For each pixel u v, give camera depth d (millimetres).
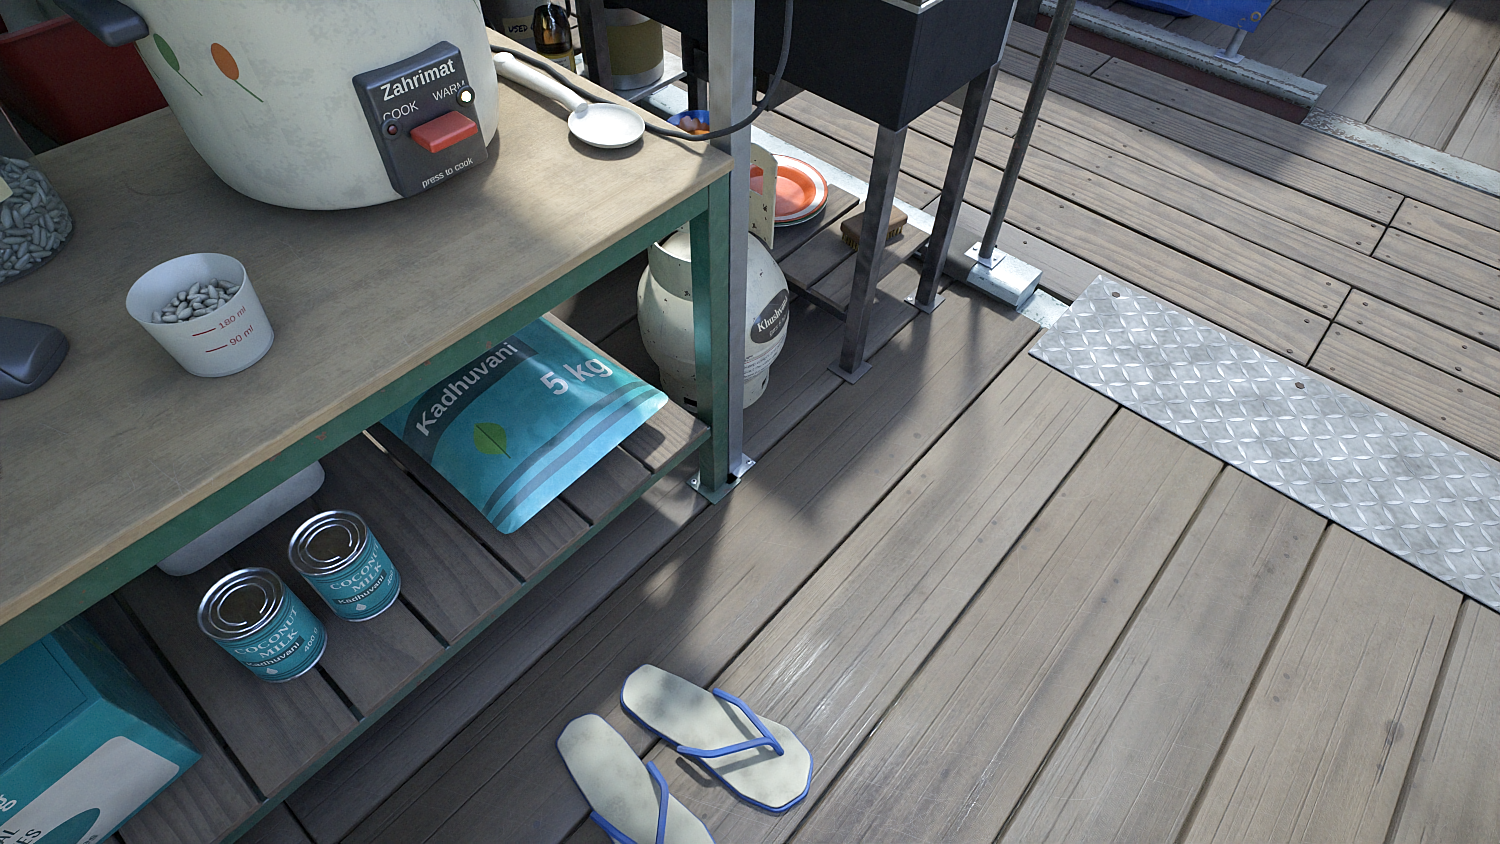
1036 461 1230
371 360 579
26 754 608
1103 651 1037
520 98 812
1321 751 964
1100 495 1193
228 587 760
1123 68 2035
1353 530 1161
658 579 1082
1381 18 2264
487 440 899
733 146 763
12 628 467
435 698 972
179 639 833
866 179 1692
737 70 708
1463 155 1821
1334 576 1117
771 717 970
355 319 605
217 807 734
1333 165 1782
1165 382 1335
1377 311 1475
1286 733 976
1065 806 917
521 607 1050
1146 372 1348
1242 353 1384
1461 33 2219
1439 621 1078
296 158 612
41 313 599
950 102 1185
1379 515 1178
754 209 1147
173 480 508
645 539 1121
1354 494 1200
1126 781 936
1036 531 1150
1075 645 1041
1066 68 2040
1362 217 1672
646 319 1143
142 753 698
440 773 918
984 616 1063
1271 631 1062
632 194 715
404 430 935
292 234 666
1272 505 1190
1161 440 1264
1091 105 1916
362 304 615
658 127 773
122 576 504
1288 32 2192
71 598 485
